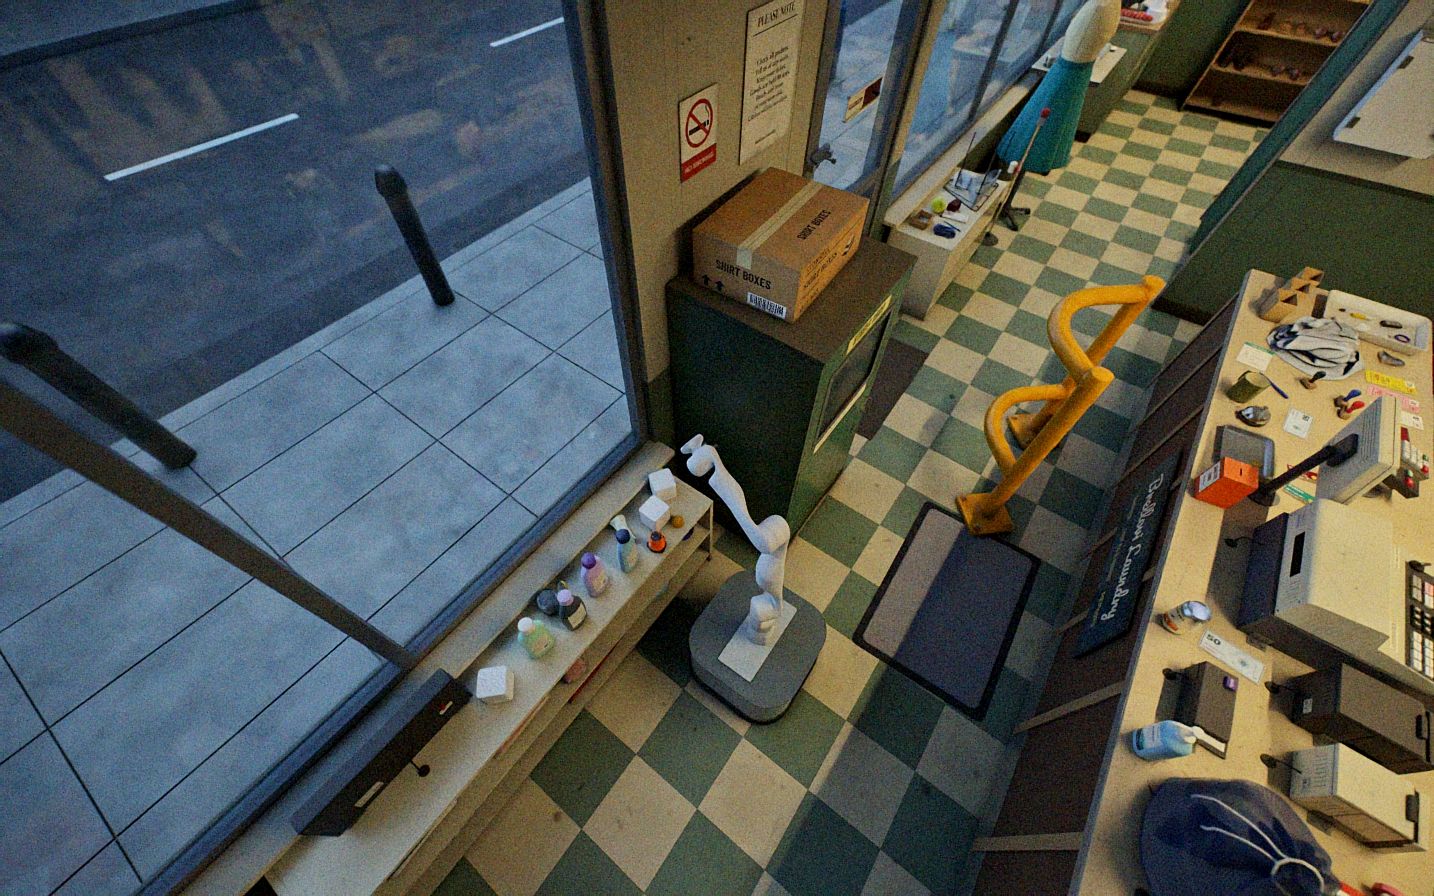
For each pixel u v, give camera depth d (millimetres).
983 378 3515
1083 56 3634
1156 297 3965
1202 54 5660
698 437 1960
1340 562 1542
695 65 1480
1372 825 1301
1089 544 2649
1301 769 1418
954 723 2325
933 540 2824
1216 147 5333
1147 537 2050
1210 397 2218
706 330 1894
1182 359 2993
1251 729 1498
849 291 1855
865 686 2408
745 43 1600
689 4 1362
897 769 2222
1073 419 2217
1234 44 5363
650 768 2214
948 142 3993
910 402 3388
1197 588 1729
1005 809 1923
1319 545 1578
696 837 2082
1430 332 2435
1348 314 2499
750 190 1856
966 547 2803
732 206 1796
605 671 2338
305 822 1456
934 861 2051
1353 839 1362
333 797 1488
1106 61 4626
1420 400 2203
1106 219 4608
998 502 2744
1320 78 3518
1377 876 1319
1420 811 1297
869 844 2077
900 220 3467
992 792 2087
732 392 2038
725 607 2308
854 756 2247
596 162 1434
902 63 2607
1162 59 5838
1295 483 1966
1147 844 1303
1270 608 1577
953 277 3971
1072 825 1511
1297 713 1505
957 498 2948
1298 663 1602
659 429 2376
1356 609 1460
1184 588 1728
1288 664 1599
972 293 4020
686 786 2179
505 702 1839
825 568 2735
